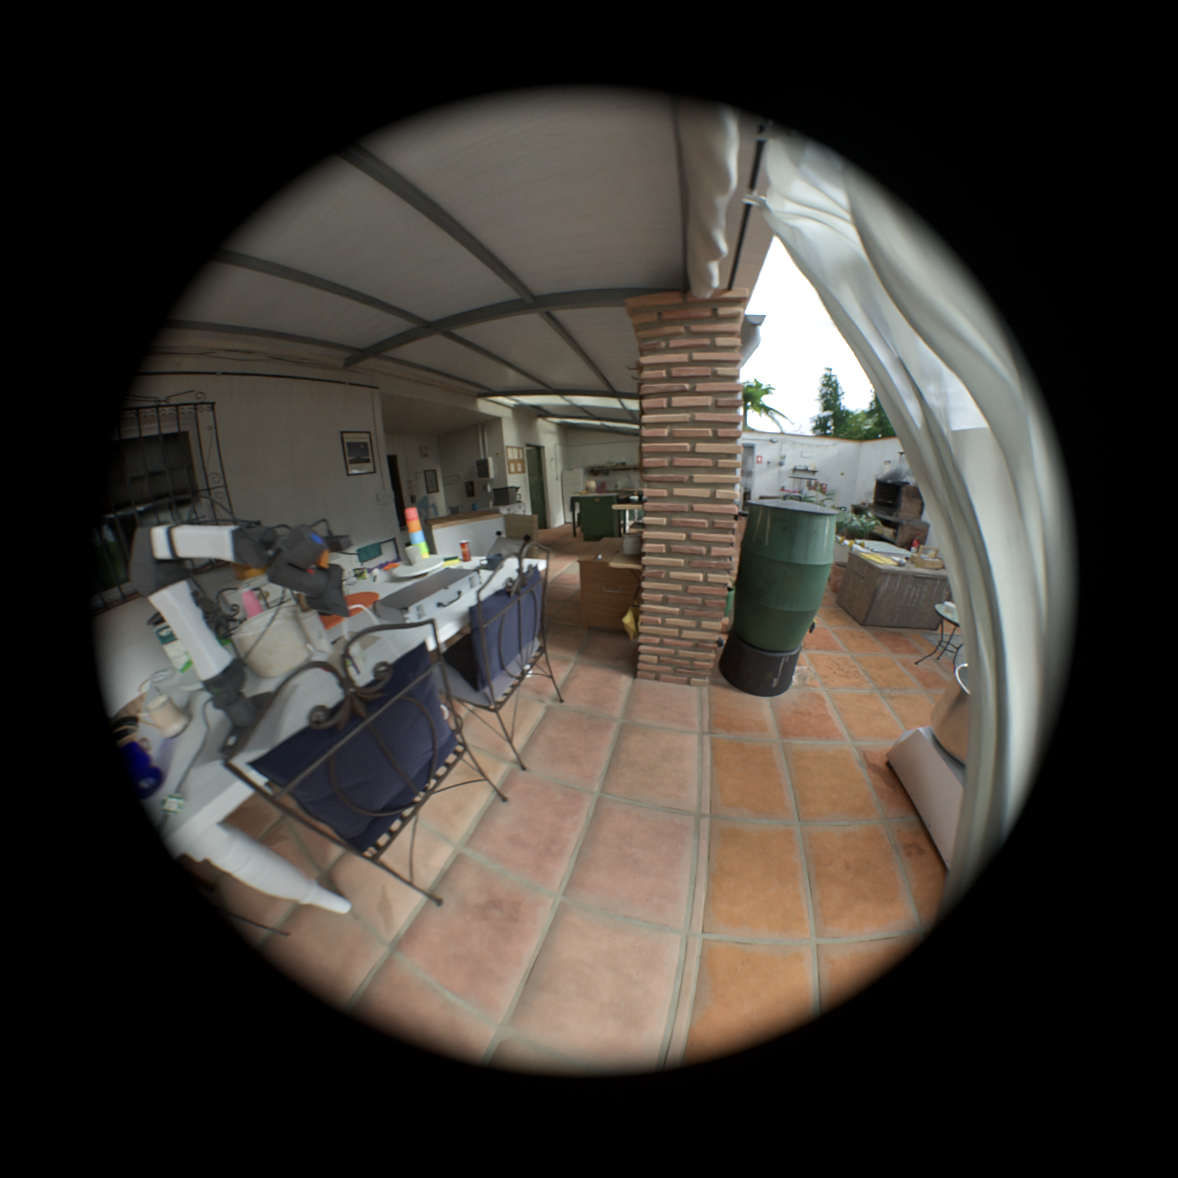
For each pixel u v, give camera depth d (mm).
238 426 1040
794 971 238
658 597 1335
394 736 488
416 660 552
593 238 639
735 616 1409
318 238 389
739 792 835
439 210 438
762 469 5593
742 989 241
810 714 1109
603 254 729
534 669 1705
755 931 378
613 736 1193
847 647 1541
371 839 416
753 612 1233
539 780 984
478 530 2205
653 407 1013
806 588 1029
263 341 928
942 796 389
